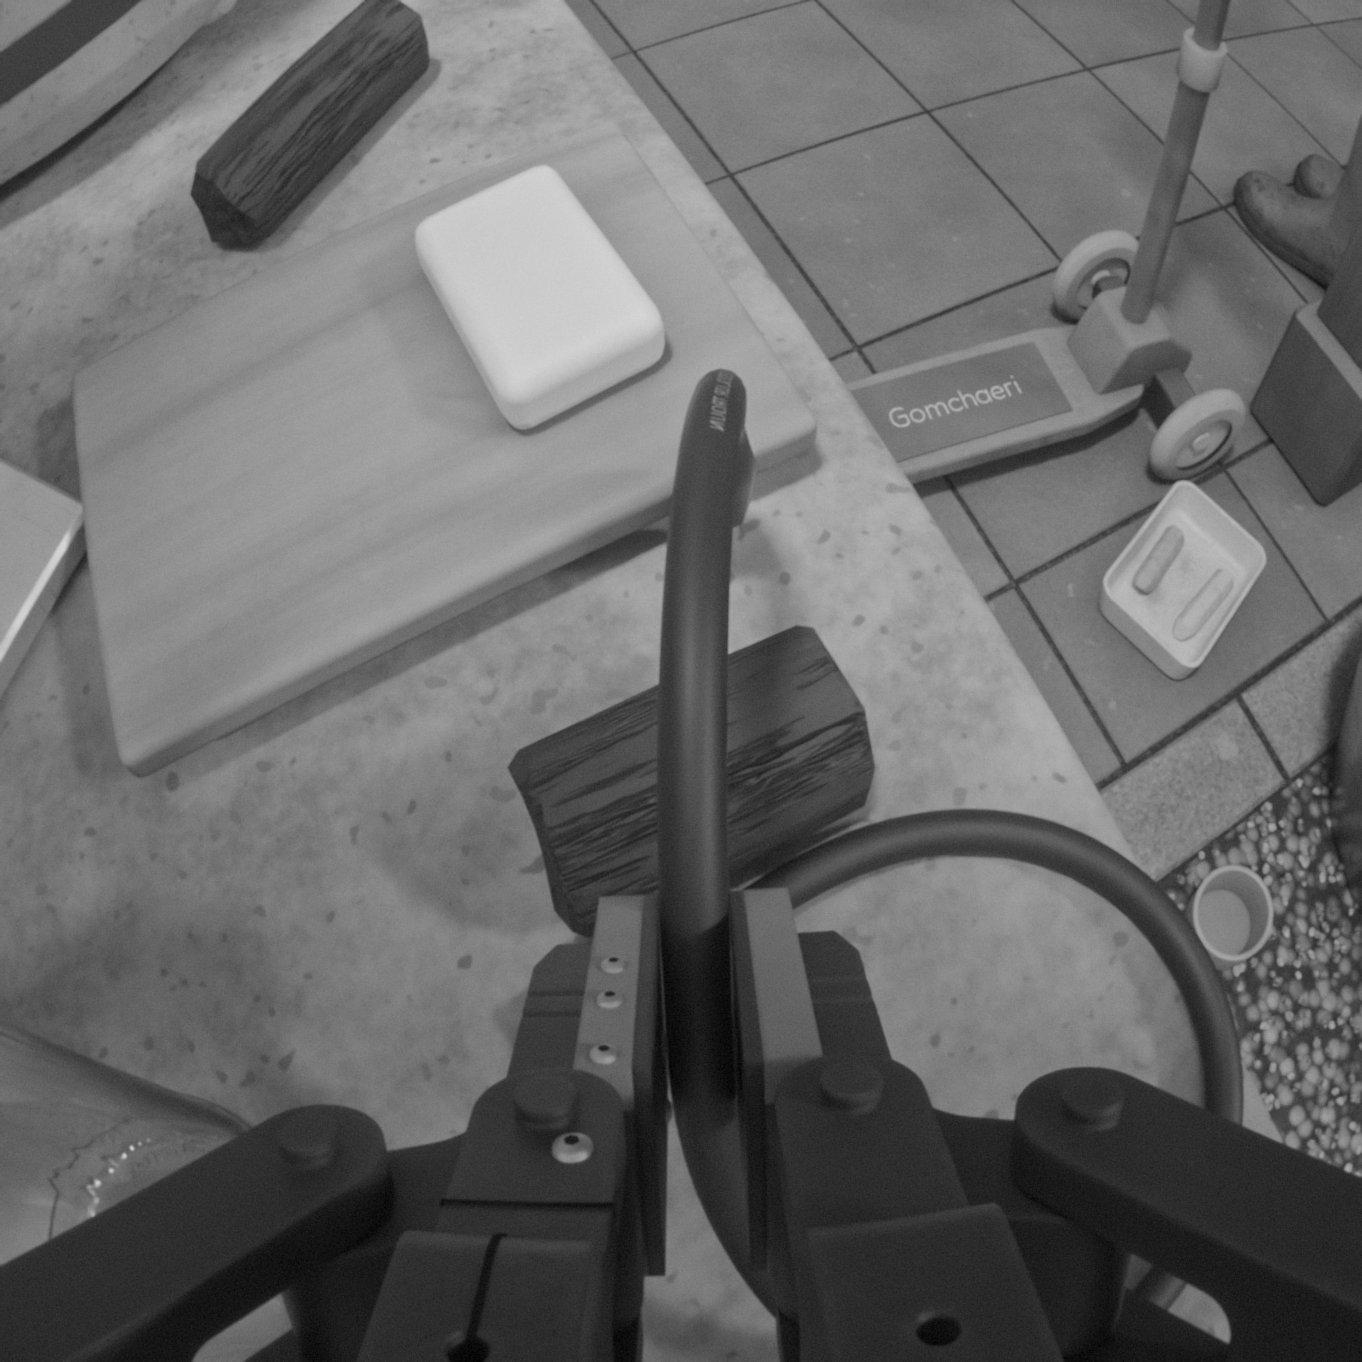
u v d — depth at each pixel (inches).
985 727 8.32
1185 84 29.50
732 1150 4.70
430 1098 7.26
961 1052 7.26
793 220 48.43
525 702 8.58
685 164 11.32
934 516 41.10
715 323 9.27
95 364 9.57
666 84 53.62
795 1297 3.13
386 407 9.03
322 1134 2.90
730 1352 6.42
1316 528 40.36
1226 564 39.55
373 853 8.07
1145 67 54.46
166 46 12.13
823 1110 3.08
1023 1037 7.27
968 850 7.71
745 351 9.11
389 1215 2.93
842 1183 2.75
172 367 9.45
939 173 49.83
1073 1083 2.96
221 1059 7.38
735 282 10.44
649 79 53.89
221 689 7.93
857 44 54.94
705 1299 6.60
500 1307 2.08
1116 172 50.00
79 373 9.54
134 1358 2.11
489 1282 2.16
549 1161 2.90
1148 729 36.93
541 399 8.50
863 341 45.07
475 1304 2.08
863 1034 3.84
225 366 9.39
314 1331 2.79
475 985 7.62
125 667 8.05
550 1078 3.21
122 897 7.94
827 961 4.40
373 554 8.39
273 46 13.07
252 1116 7.19
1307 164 48.56
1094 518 40.84
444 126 11.83
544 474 8.64
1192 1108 2.83
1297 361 38.63
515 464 8.70
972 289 46.27
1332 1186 2.34
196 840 8.15
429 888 7.94
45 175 12.34
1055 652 38.61
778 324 10.17
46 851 8.12
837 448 9.51
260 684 7.95
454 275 8.89
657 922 4.54
